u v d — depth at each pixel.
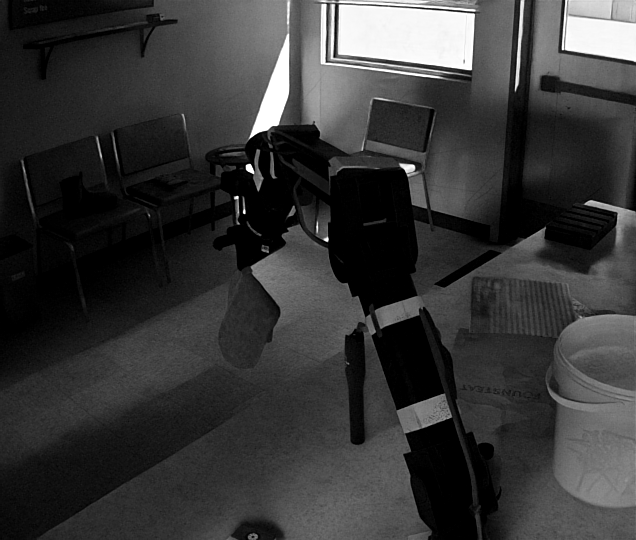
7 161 3.141
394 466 0.968
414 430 0.766
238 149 1.086
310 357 3.138
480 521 0.758
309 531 0.843
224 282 3.761
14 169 3.193
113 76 3.560
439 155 4.433
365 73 4.515
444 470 0.745
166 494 0.874
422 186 4.590
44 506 2.120
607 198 4.083
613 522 0.883
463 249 4.315
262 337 1.136
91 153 3.499
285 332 3.322
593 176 4.082
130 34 3.558
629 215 1.943
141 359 3.022
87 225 3.184
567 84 3.894
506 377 1.179
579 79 3.908
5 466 2.264
